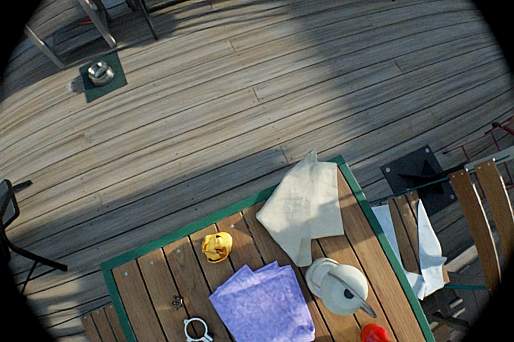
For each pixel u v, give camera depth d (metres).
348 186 0.621
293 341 0.486
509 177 1.409
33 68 1.574
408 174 1.343
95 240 1.261
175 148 1.417
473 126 1.505
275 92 1.533
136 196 1.334
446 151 1.433
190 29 1.664
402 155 1.433
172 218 1.306
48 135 1.425
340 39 1.666
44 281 1.182
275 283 0.535
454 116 1.521
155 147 1.416
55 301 1.155
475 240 0.664
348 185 0.625
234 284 0.527
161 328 0.521
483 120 1.522
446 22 1.775
